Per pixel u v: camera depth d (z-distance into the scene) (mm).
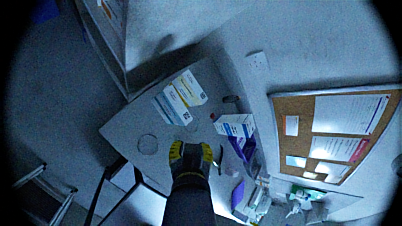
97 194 406
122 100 909
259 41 322
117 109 877
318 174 477
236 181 667
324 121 309
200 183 92
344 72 173
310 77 276
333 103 247
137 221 260
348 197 334
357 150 220
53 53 363
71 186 493
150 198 308
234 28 341
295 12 176
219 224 1340
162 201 338
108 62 455
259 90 476
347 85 183
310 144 424
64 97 505
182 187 91
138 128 288
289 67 313
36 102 311
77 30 390
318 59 219
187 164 107
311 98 309
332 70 202
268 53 333
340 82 198
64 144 504
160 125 336
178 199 71
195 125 432
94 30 352
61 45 401
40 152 328
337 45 149
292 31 223
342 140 271
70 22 395
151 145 315
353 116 199
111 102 832
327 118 292
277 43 285
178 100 229
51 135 419
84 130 650
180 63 693
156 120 327
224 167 565
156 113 327
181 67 717
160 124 336
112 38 232
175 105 224
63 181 447
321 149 382
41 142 344
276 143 599
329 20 126
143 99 297
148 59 314
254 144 684
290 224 1053
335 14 104
